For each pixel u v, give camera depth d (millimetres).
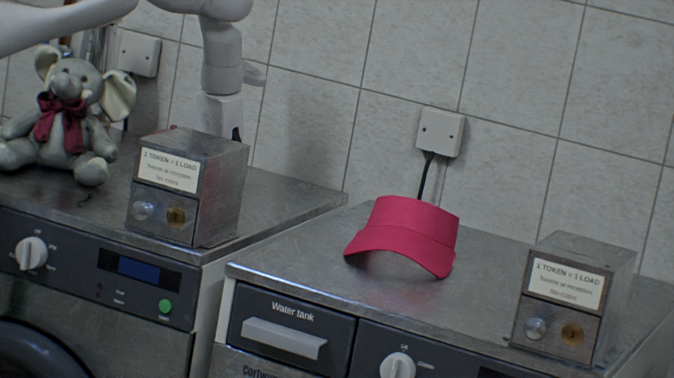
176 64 3229
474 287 2597
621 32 2859
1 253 2668
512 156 2976
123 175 2891
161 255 2550
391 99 3055
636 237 2904
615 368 2344
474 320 2431
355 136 3096
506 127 2972
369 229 2678
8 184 2705
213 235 2589
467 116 2999
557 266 2299
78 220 2597
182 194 2689
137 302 2575
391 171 3077
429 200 3055
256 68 3159
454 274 2649
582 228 2942
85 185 2783
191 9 2708
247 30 3154
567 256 2305
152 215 2554
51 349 2629
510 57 2949
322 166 3134
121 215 2645
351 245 2658
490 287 2612
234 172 2603
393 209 2665
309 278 2493
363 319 2421
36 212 2627
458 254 2770
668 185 2866
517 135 2966
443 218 2682
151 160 2541
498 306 2520
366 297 2450
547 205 2963
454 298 2521
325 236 2735
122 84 2862
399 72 3040
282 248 2623
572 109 2917
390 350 2409
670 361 2913
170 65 3235
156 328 2573
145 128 3280
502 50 2953
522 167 2971
